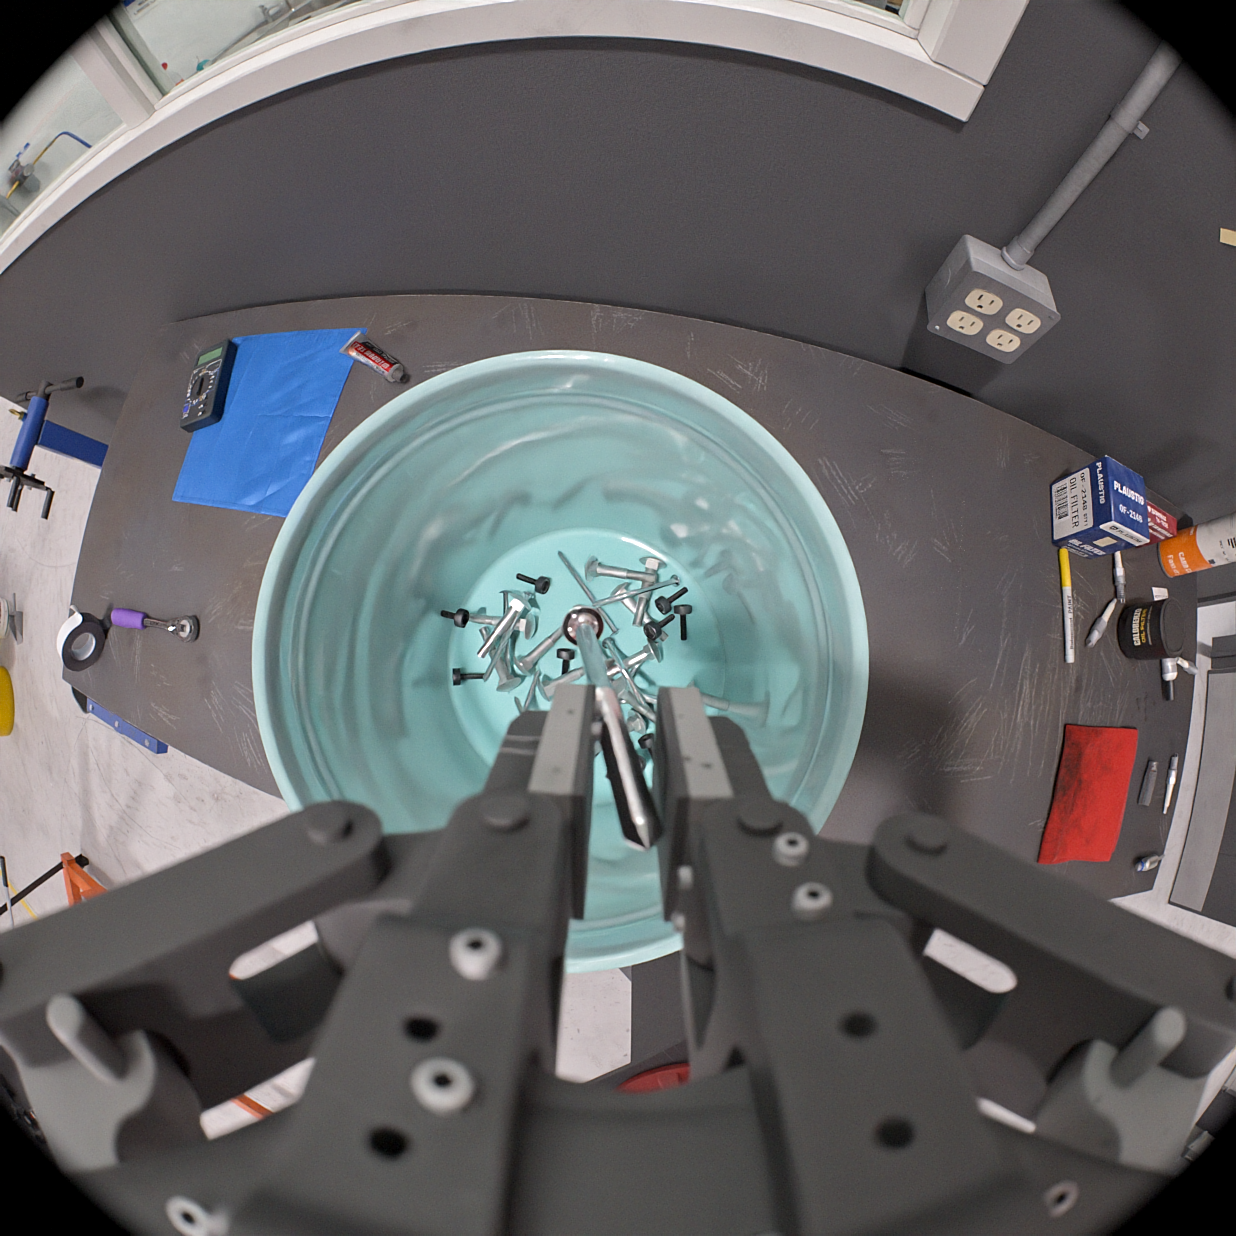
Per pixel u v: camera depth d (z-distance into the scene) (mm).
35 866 1352
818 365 553
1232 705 1147
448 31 203
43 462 1580
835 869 54
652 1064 466
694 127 306
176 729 524
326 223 446
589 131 326
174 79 664
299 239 469
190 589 542
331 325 574
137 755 1414
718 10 178
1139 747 495
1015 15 80
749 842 52
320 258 514
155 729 524
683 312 583
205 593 541
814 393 549
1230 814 1012
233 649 533
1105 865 479
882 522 533
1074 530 479
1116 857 479
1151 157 117
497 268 542
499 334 563
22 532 1543
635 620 493
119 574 548
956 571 526
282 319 579
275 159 323
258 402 564
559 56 241
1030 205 255
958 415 545
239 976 1323
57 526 1529
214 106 212
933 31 141
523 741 82
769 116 277
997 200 271
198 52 647
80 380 710
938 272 387
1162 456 470
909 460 539
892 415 545
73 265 368
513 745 80
